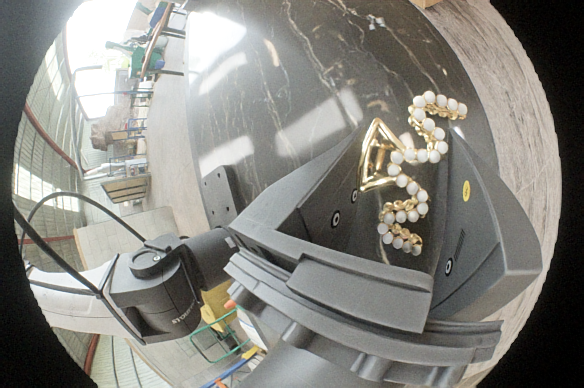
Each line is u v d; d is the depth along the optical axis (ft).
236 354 9.593
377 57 0.263
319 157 0.231
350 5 0.244
